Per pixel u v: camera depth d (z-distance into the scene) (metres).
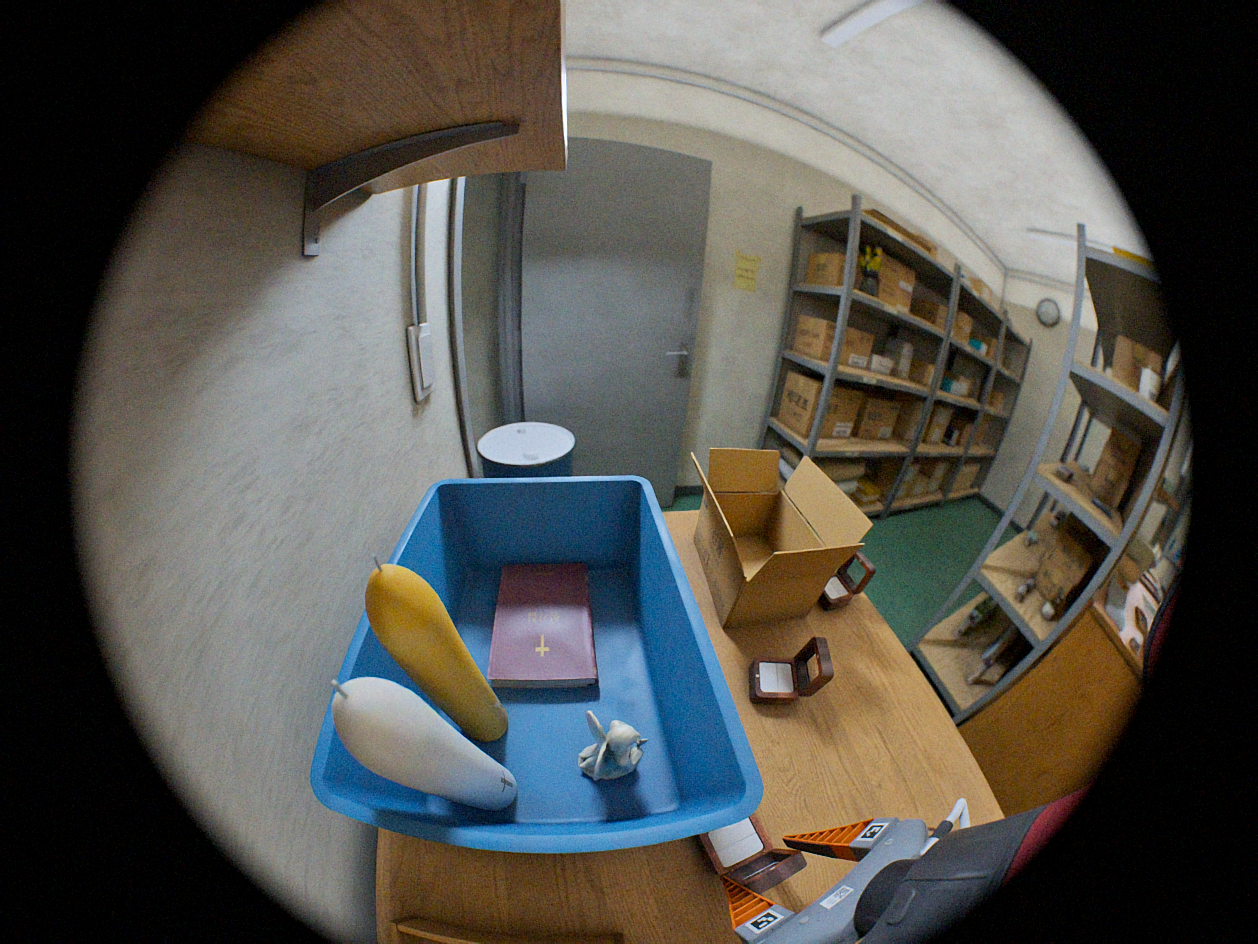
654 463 1.944
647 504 0.403
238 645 0.095
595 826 0.147
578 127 1.071
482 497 0.418
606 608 0.445
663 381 1.704
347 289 0.236
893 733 0.242
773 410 2.062
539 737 0.271
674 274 1.432
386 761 0.081
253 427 0.139
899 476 1.899
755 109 1.056
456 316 0.563
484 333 1.556
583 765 0.240
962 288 1.269
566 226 1.202
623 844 0.100
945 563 1.626
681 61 0.824
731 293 1.647
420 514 0.338
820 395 1.636
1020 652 0.827
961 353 1.853
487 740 0.251
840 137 1.126
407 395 0.418
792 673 0.332
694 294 1.506
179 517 0.067
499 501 0.425
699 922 0.091
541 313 1.377
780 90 0.905
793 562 0.338
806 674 0.324
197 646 0.058
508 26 0.051
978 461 2.467
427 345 0.445
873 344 1.913
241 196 0.063
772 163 1.253
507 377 1.519
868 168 1.234
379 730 0.084
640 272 1.392
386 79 0.061
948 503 2.361
